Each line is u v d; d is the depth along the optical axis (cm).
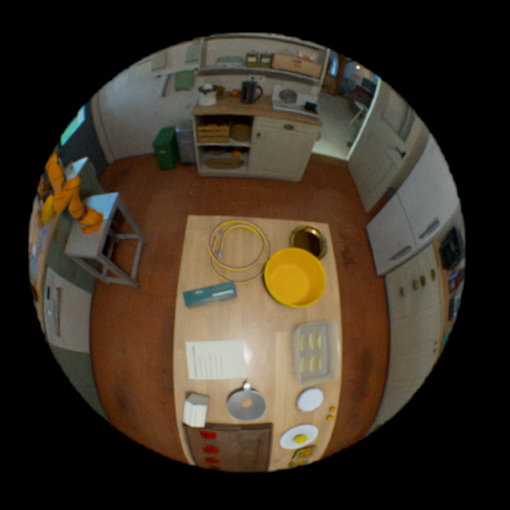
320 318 73.5
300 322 72.5
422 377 65.5
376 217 181.3
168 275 167.1
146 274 165.3
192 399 49.0
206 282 76.3
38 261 65.8
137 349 136.5
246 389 55.3
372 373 137.9
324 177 234.9
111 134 182.9
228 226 87.2
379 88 112.4
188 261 79.2
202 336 67.6
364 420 109.5
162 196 201.9
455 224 73.9
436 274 94.8
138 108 158.9
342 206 216.8
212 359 64.3
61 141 82.2
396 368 118.6
